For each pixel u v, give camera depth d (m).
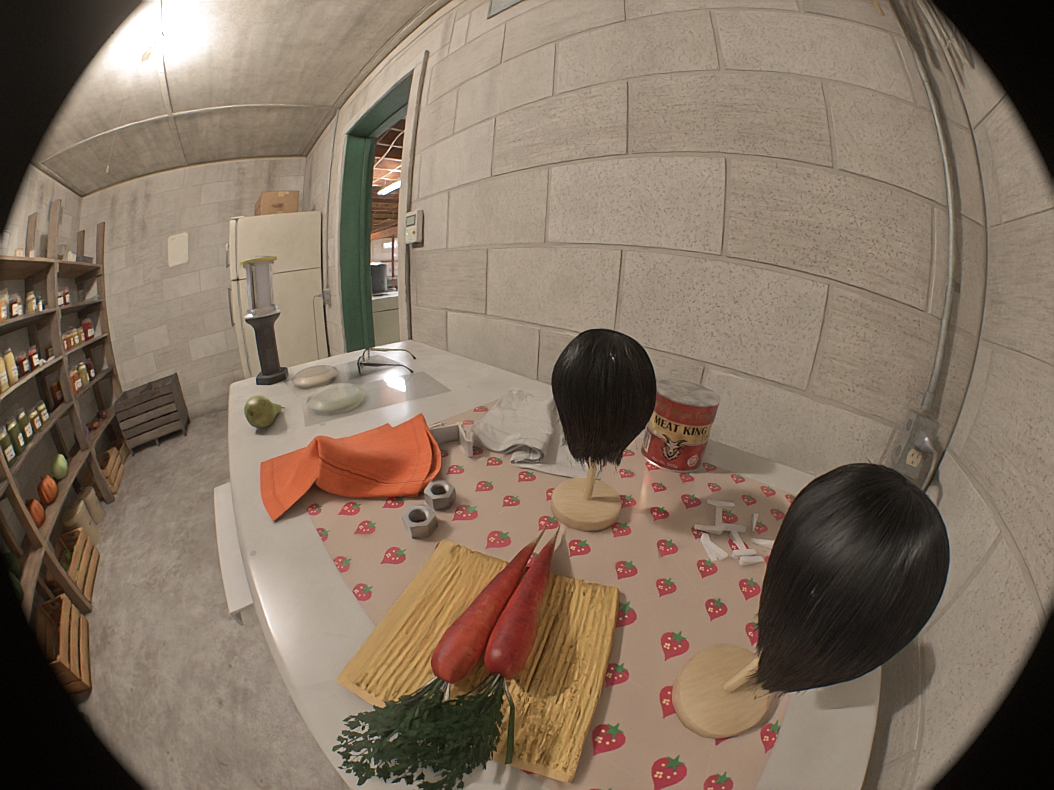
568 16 0.429
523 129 0.643
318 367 0.736
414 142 0.918
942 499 0.215
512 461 0.408
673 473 0.398
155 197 0.962
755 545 0.267
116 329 1.016
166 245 1.253
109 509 0.649
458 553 0.256
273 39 0.444
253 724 0.322
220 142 1.091
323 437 0.317
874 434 0.357
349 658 0.152
